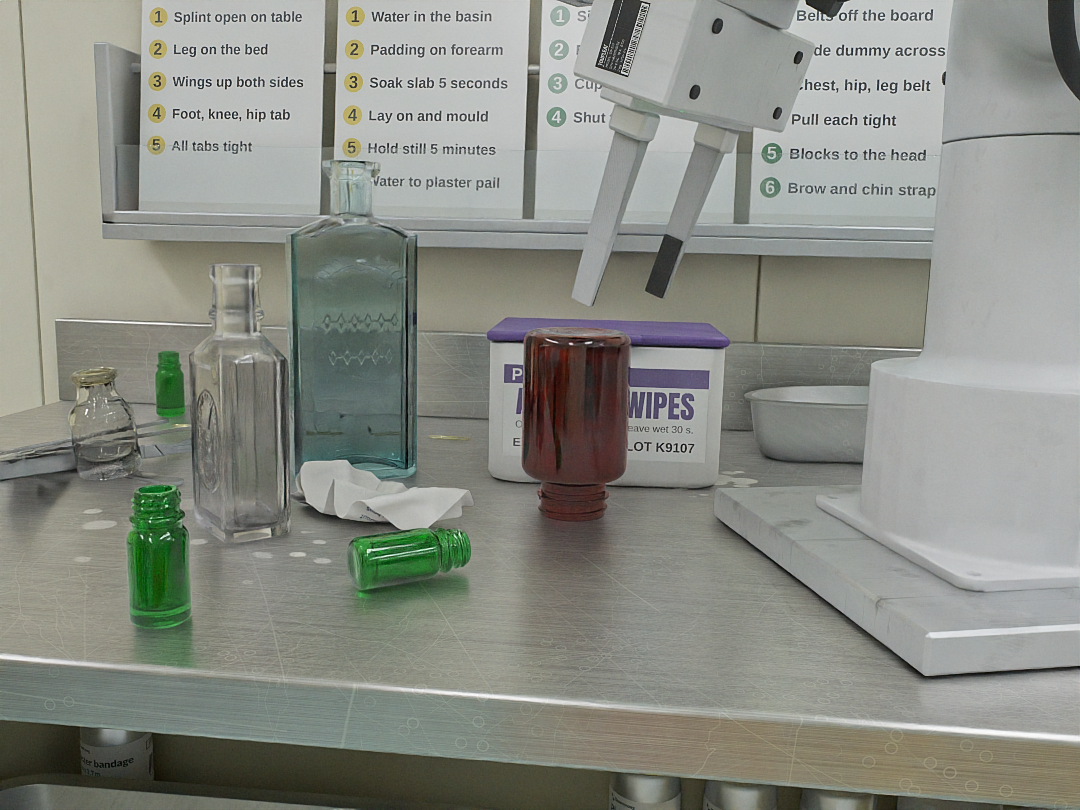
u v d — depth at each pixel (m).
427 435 0.730
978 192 0.401
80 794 0.706
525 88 0.738
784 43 0.454
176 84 0.769
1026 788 0.302
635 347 0.573
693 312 0.784
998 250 0.396
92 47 0.807
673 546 0.476
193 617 0.374
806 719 0.307
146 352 0.825
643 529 0.503
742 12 0.414
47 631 0.358
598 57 0.411
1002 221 0.394
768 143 0.719
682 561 0.454
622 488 0.586
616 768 0.317
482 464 0.640
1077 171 0.381
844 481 0.617
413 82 0.747
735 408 0.774
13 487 0.556
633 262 0.783
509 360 0.579
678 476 0.583
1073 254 0.386
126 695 0.333
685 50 0.390
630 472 0.585
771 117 0.479
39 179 0.831
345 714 0.325
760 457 0.681
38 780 0.713
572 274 0.790
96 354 0.831
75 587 0.403
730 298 0.779
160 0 0.767
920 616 0.347
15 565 0.427
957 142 0.411
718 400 0.579
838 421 0.652
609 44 0.407
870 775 0.307
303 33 0.755
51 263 0.841
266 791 0.706
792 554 0.432
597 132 0.733
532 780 0.844
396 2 0.746
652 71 0.398
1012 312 0.396
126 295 0.838
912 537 0.413
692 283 0.780
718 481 0.607
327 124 0.794
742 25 0.416
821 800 0.717
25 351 0.857
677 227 0.509
